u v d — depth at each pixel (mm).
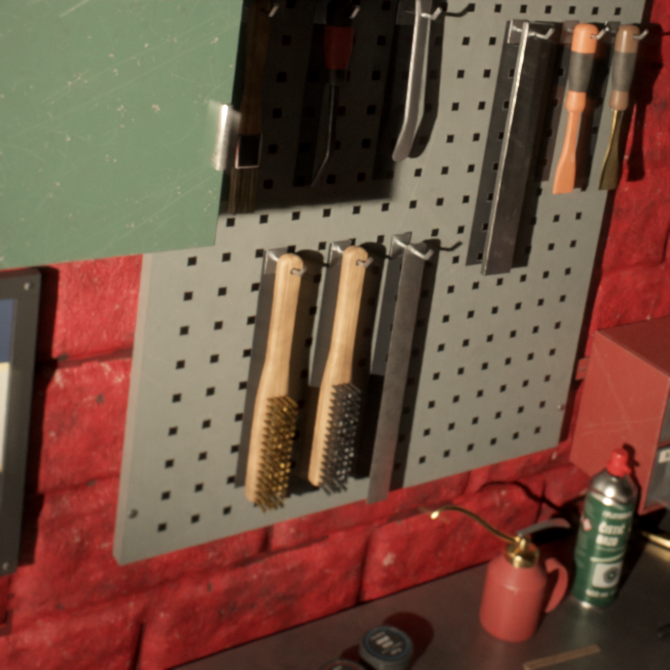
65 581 1232
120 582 1272
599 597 1525
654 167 1613
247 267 1220
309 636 1401
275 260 1234
